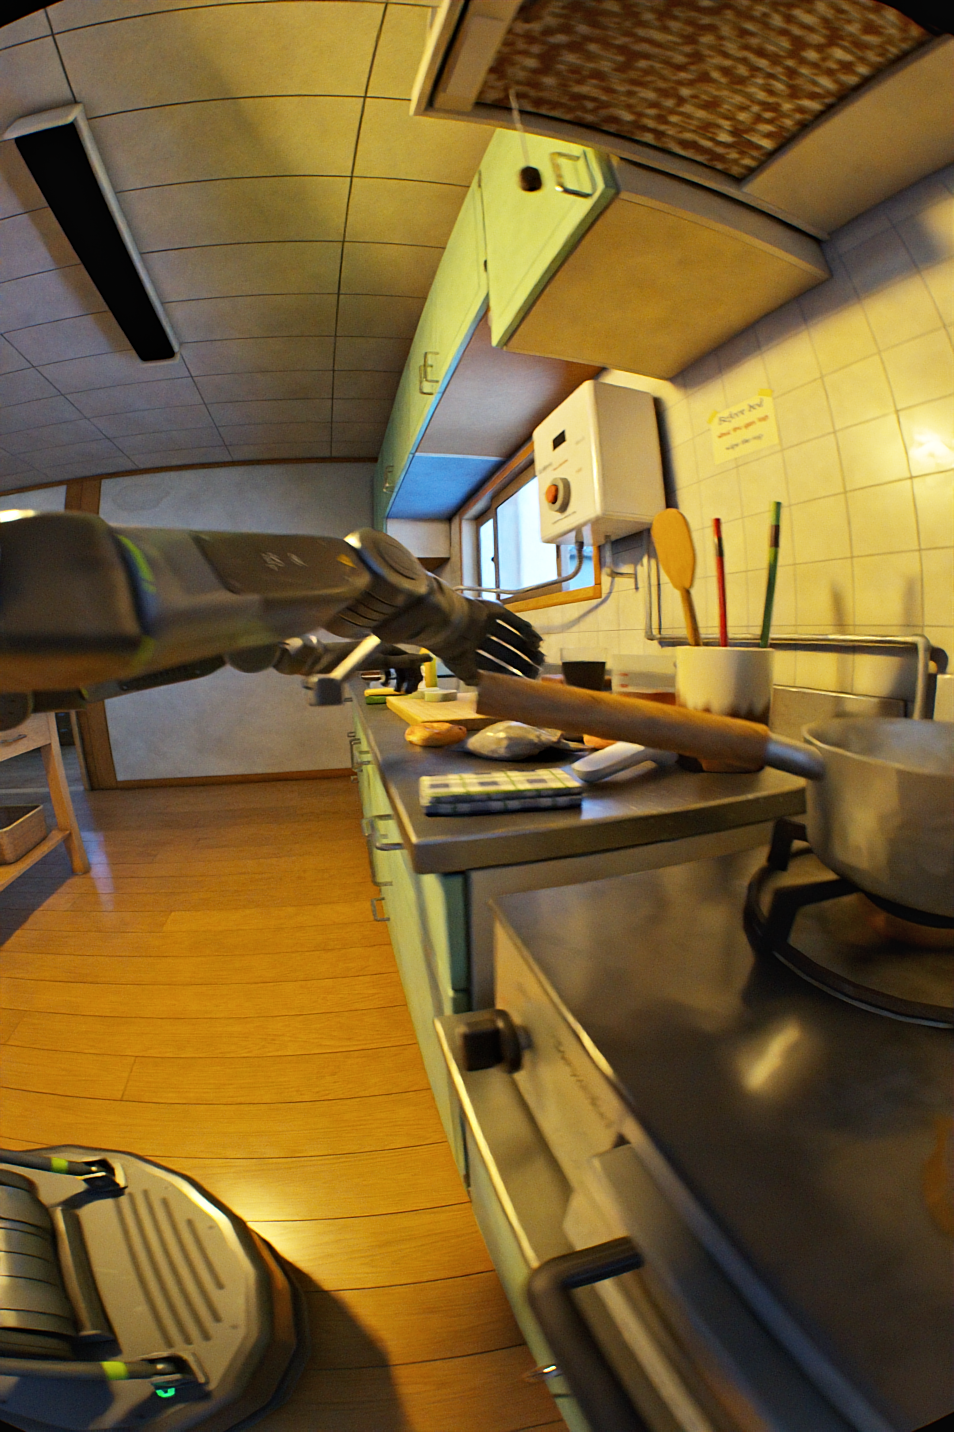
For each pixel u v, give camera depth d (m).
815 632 0.624
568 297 0.550
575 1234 0.139
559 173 0.311
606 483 0.848
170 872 1.872
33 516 0.122
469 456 1.694
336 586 0.268
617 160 0.287
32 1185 0.274
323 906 1.666
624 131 0.240
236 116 0.382
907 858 0.167
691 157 0.268
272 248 0.961
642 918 0.271
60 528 0.131
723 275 0.442
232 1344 0.153
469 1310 0.320
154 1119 0.662
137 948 1.296
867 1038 0.142
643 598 1.042
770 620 0.511
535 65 0.142
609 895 0.303
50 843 1.583
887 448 0.438
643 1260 0.086
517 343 0.700
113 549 0.150
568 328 0.643
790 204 0.305
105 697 0.500
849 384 0.450
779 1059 0.144
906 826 0.166
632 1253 0.089
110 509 2.751
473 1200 0.449
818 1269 0.050
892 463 0.439
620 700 0.236
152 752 3.137
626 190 0.302
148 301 1.036
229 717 3.230
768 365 0.564
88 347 1.266
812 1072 0.133
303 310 1.353
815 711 0.625
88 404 1.723
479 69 0.146
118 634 0.150
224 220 0.780
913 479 0.419
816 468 0.555
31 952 1.163
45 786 3.105
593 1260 0.088
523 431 1.455
